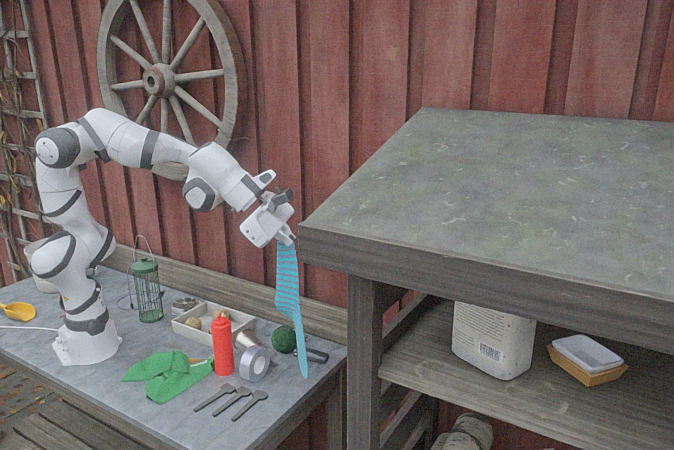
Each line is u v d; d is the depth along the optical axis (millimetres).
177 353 1596
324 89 1494
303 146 1611
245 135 1697
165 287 2101
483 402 1030
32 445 2102
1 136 2394
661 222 816
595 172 964
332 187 1574
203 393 1469
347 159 1518
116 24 1808
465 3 1227
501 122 1199
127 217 2155
